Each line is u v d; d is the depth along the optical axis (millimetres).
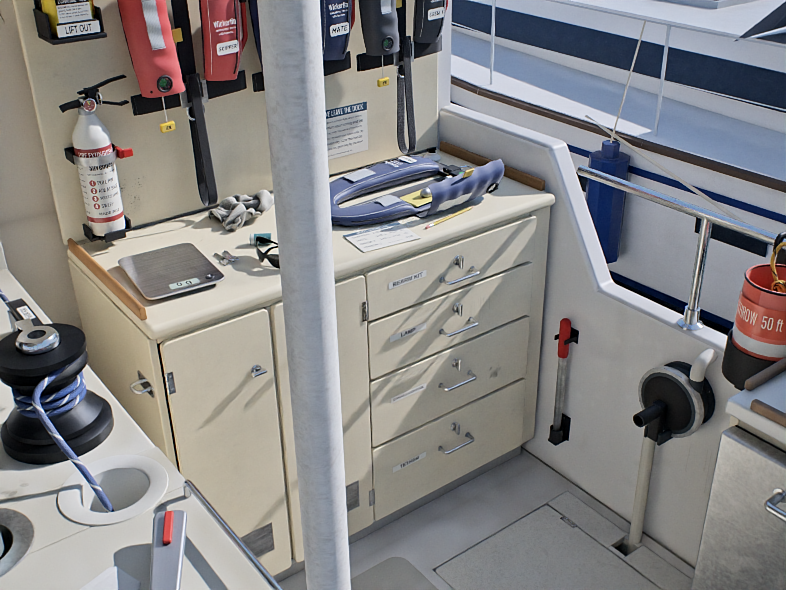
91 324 2049
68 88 1911
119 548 1103
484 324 2292
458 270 2158
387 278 2025
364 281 1986
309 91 553
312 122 563
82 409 1283
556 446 2612
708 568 1504
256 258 1968
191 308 1770
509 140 2387
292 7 526
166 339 1750
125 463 1246
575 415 2502
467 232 2128
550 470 2647
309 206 587
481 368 2351
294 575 2294
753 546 1410
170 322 1726
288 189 581
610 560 2323
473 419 2412
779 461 1329
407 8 2365
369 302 2019
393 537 2410
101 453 1270
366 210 2118
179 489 1199
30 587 1049
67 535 1124
